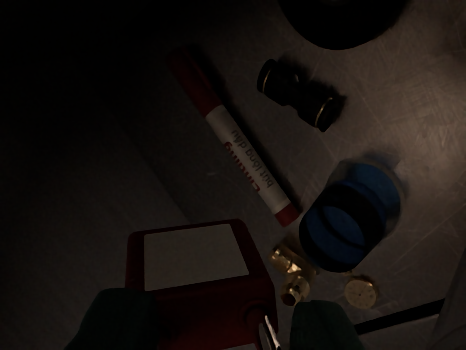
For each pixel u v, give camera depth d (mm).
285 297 364
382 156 304
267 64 279
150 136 364
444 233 321
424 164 297
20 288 290
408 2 247
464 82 260
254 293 119
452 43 251
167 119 348
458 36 248
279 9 272
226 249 132
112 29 278
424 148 290
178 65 302
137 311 86
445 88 265
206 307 116
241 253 130
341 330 92
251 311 119
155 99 341
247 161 327
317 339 87
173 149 363
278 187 339
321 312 98
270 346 106
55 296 306
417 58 261
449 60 256
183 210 398
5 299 282
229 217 384
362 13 242
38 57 260
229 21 287
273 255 365
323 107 280
